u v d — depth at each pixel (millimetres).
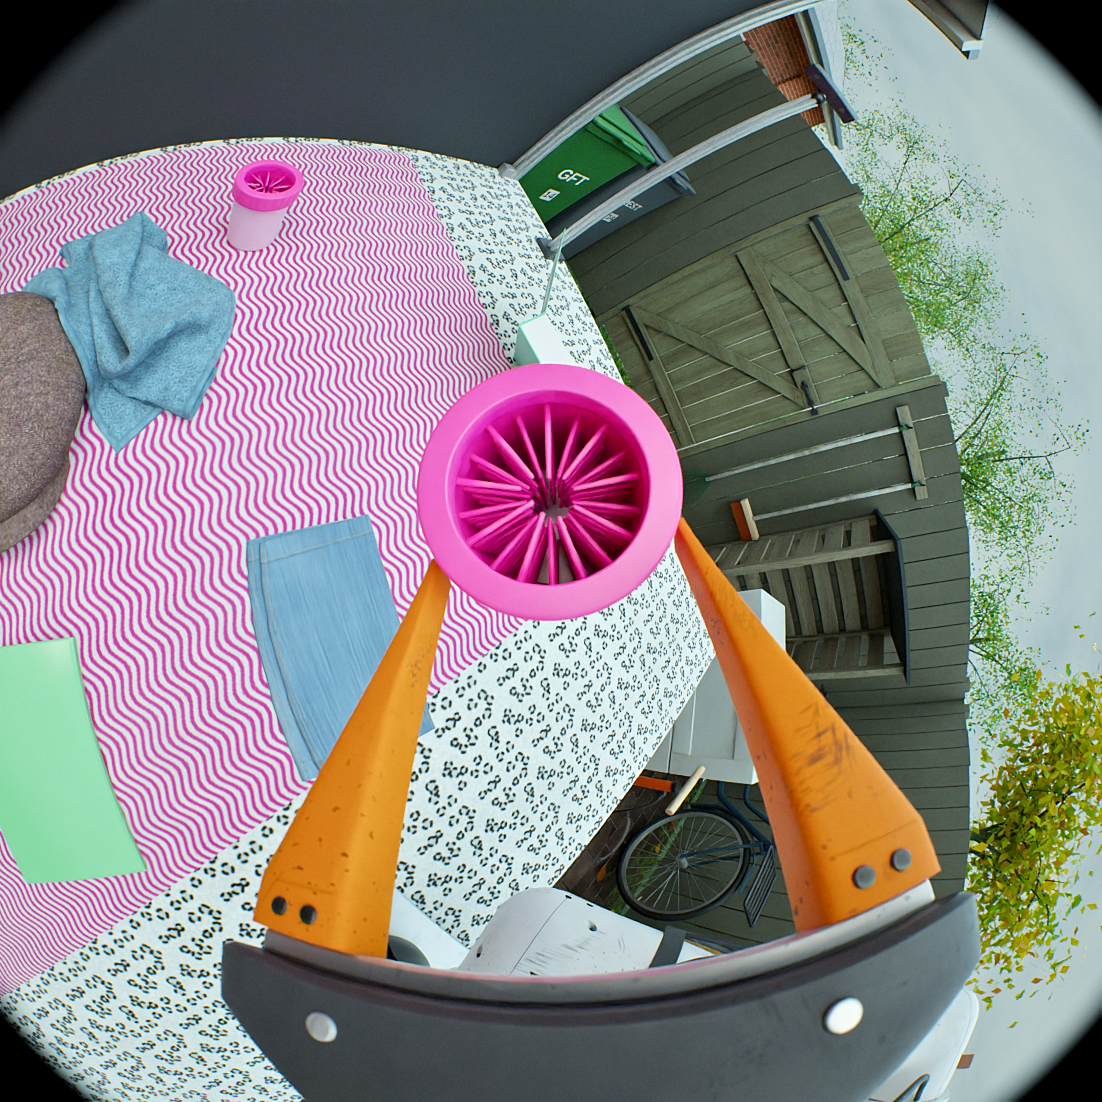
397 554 462
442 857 426
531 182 1226
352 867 64
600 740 648
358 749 87
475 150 603
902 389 1494
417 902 386
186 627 289
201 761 273
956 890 866
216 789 275
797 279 1589
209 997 166
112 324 200
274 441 372
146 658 255
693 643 899
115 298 182
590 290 2299
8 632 142
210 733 286
